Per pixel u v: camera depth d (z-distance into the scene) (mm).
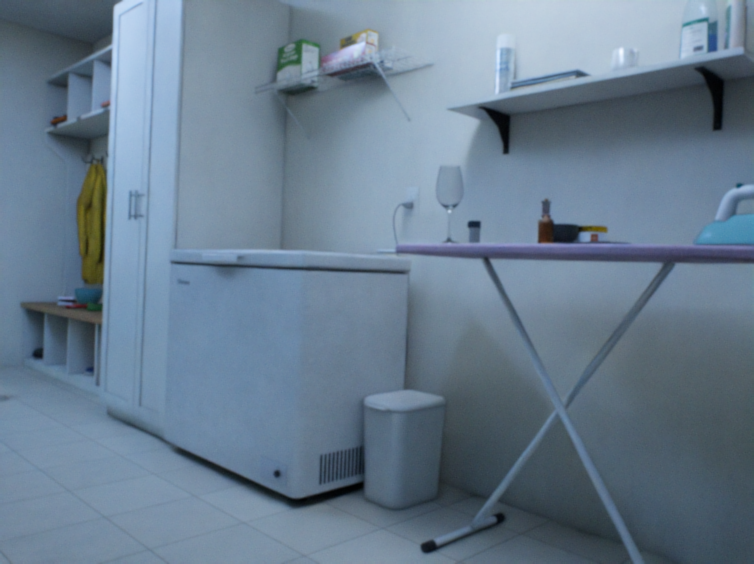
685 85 1879
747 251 1371
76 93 4517
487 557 1861
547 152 2211
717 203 1825
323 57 2792
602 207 2067
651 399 1943
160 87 2982
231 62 3029
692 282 1868
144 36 3093
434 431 2288
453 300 2483
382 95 2781
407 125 2674
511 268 2302
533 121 2252
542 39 2234
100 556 1766
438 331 2532
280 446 2201
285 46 3052
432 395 2353
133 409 3083
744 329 1770
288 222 3229
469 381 2421
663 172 1933
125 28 3266
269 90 3087
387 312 2410
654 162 1953
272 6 3177
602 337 2057
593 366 1743
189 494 2265
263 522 2046
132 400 3093
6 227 4670
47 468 2480
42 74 4800
